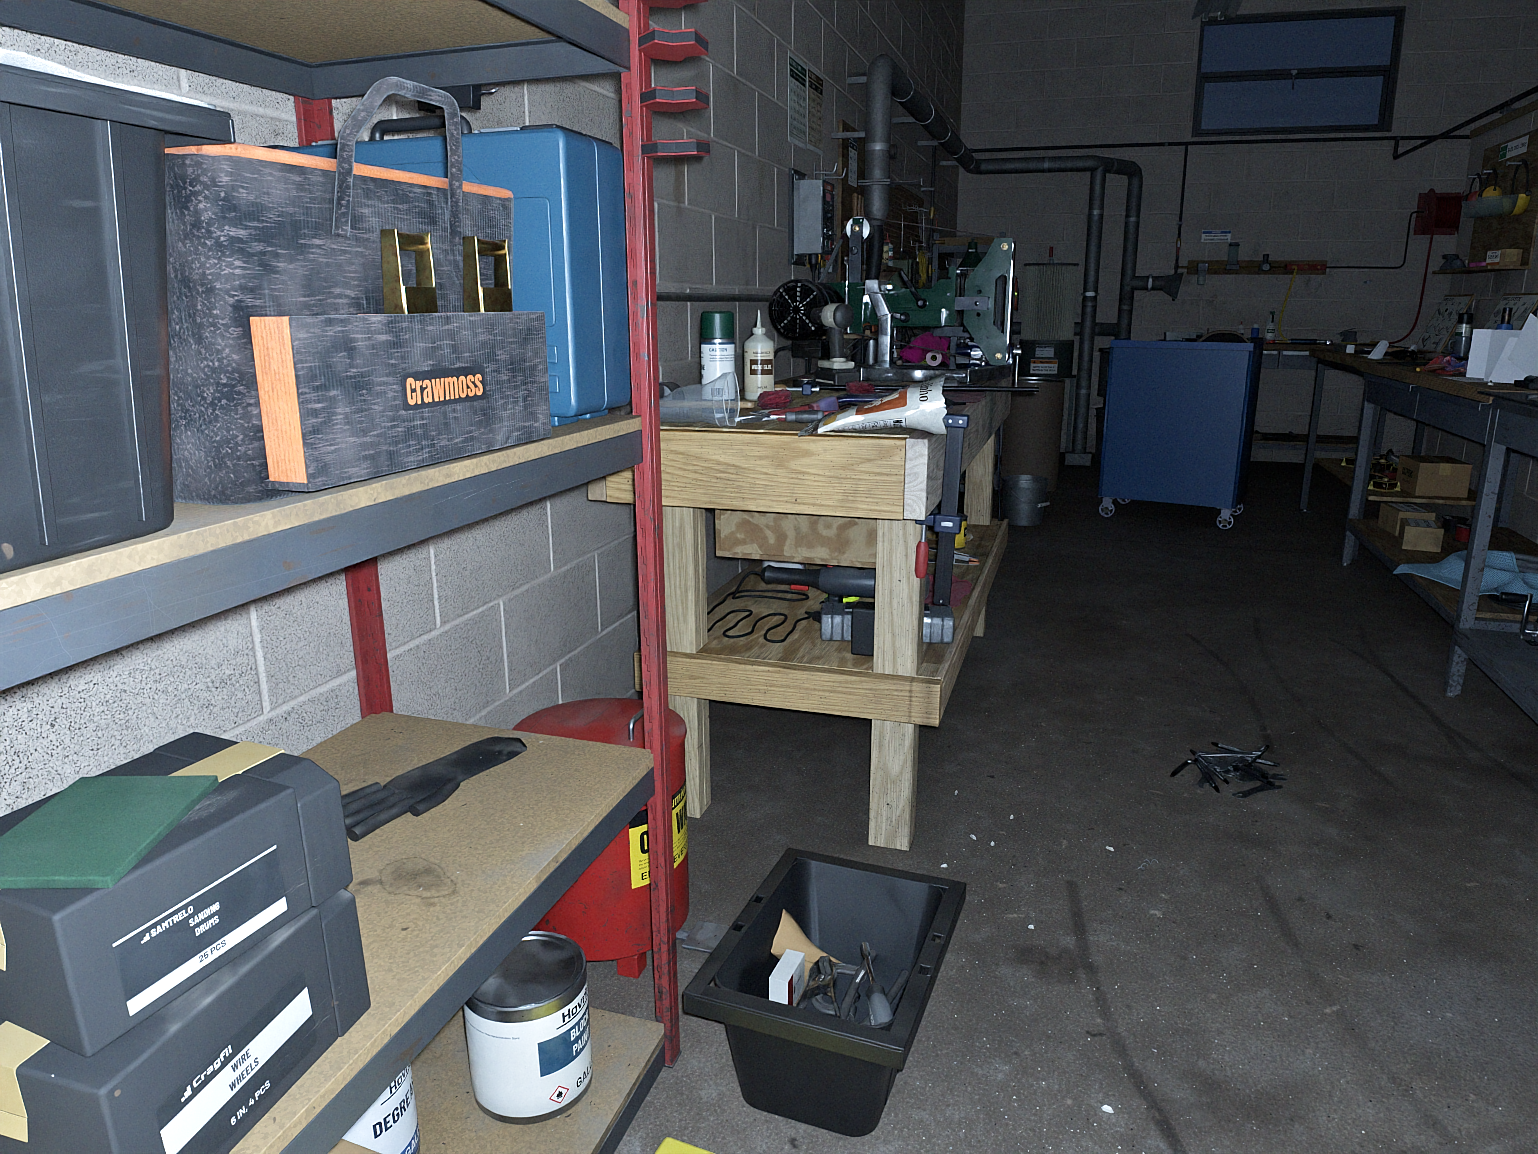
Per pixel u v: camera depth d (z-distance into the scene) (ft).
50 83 1.613
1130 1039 5.164
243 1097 2.415
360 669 4.949
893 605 6.579
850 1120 4.504
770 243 11.148
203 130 1.923
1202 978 5.632
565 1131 4.348
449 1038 4.908
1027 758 8.424
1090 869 6.753
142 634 1.983
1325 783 7.935
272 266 2.276
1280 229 23.134
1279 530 16.915
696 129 8.901
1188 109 23.088
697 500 6.047
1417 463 14.685
